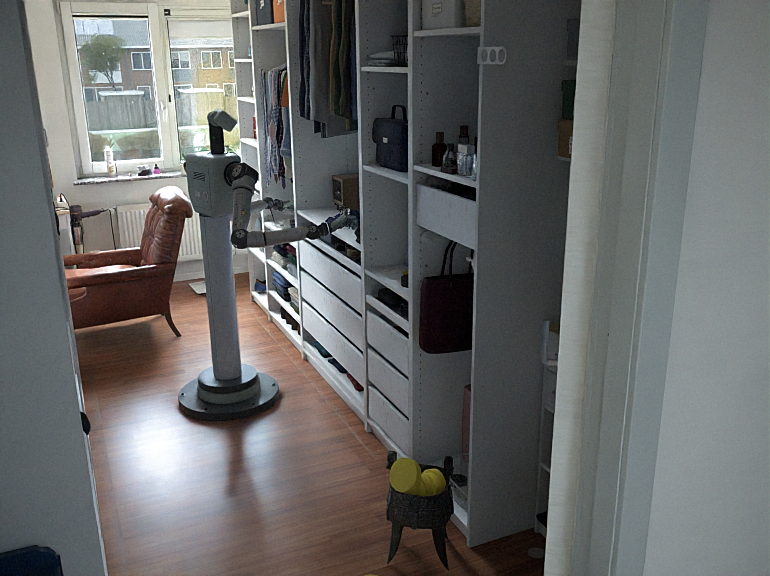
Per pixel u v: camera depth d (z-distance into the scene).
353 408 3.843
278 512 3.011
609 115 0.891
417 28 2.637
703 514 1.058
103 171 5.725
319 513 3.000
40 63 5.276
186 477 3.269
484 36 2.222
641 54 0.823
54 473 1.596
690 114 0.825
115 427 3.718
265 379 4.133
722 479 1.054
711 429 1.013
